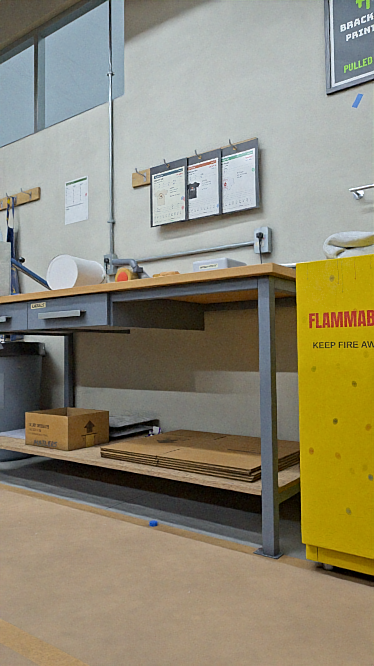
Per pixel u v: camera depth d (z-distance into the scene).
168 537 1.681
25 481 2.438
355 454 1.320
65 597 1.277
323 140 2.193
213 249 2.492
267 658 1.015
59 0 3.301
